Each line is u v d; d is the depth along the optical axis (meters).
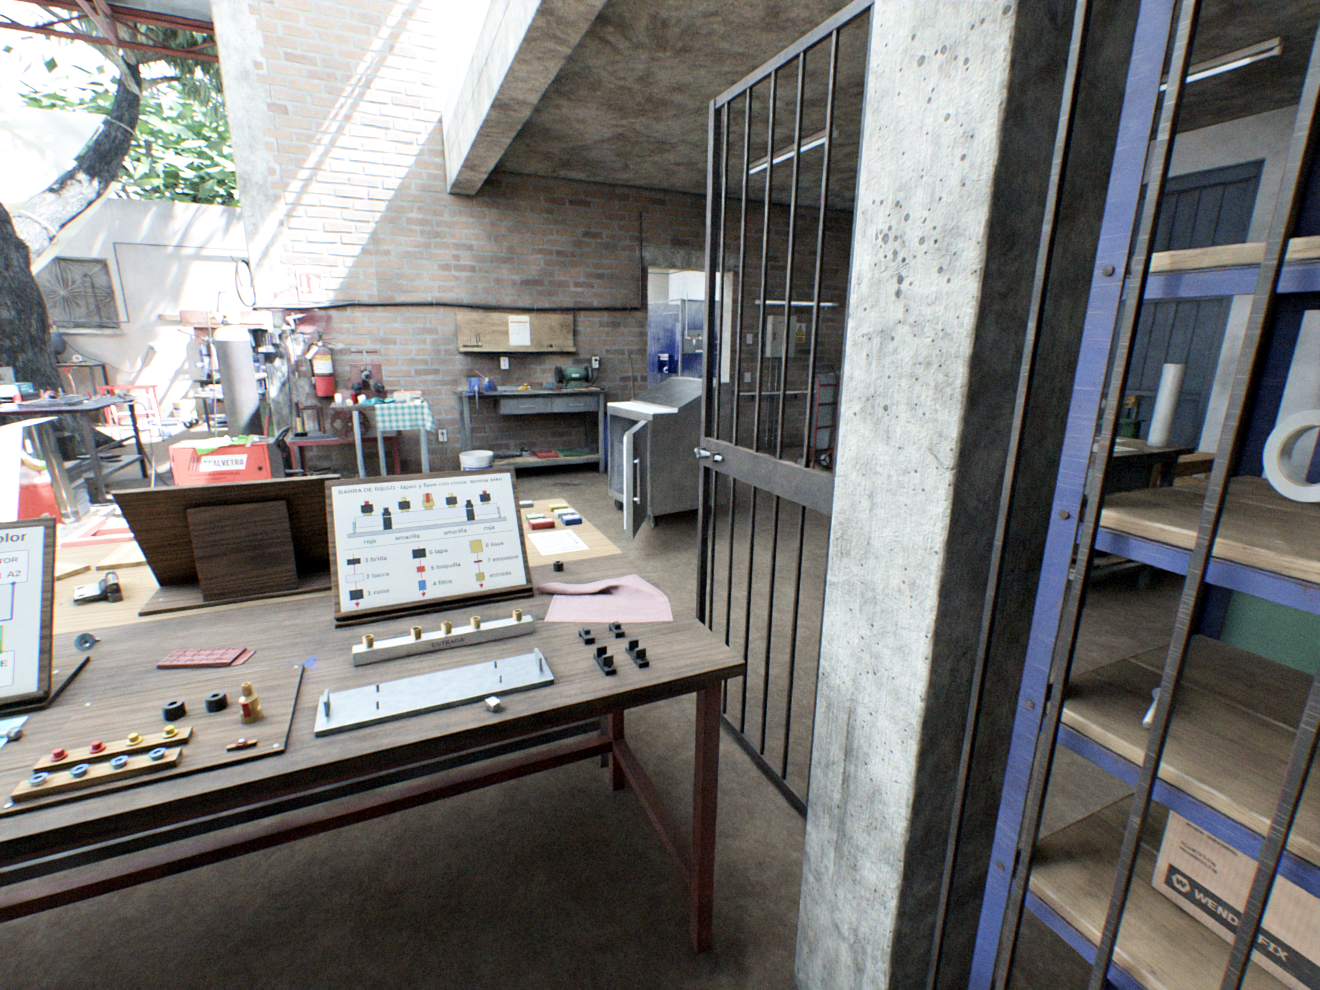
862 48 3.369
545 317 6.399
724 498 4.849
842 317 8.006
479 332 6.163
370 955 1.425
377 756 0.963
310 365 5.568
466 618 1.413
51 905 1.367
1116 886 0.734
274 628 1.356
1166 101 0.618
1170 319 4.968
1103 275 0.719
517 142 5.064
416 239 5.774
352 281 5.635
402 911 1.535
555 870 1.657
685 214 6.802
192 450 4.320
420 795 1.674
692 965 1.410
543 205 6.171
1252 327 0.573
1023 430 0.797
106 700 1.069
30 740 0.977
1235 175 4.475
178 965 1.398
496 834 1.775
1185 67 0.605
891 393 0.945
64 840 0.812
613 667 1.187
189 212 9.526
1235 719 0.798
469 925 1.500
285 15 5.012
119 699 1.073
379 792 1.933
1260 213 4.309
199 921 1.503
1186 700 0.839
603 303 6.649
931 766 0.989
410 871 1.649
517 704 1.085
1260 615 1.680
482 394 5.757
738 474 1.946
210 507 1.420
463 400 5.732
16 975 1.373
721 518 4.909
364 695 1.087
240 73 4.980
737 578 3.685
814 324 1.561
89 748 0.928
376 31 5.285
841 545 1.085
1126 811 1.011
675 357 12.599
